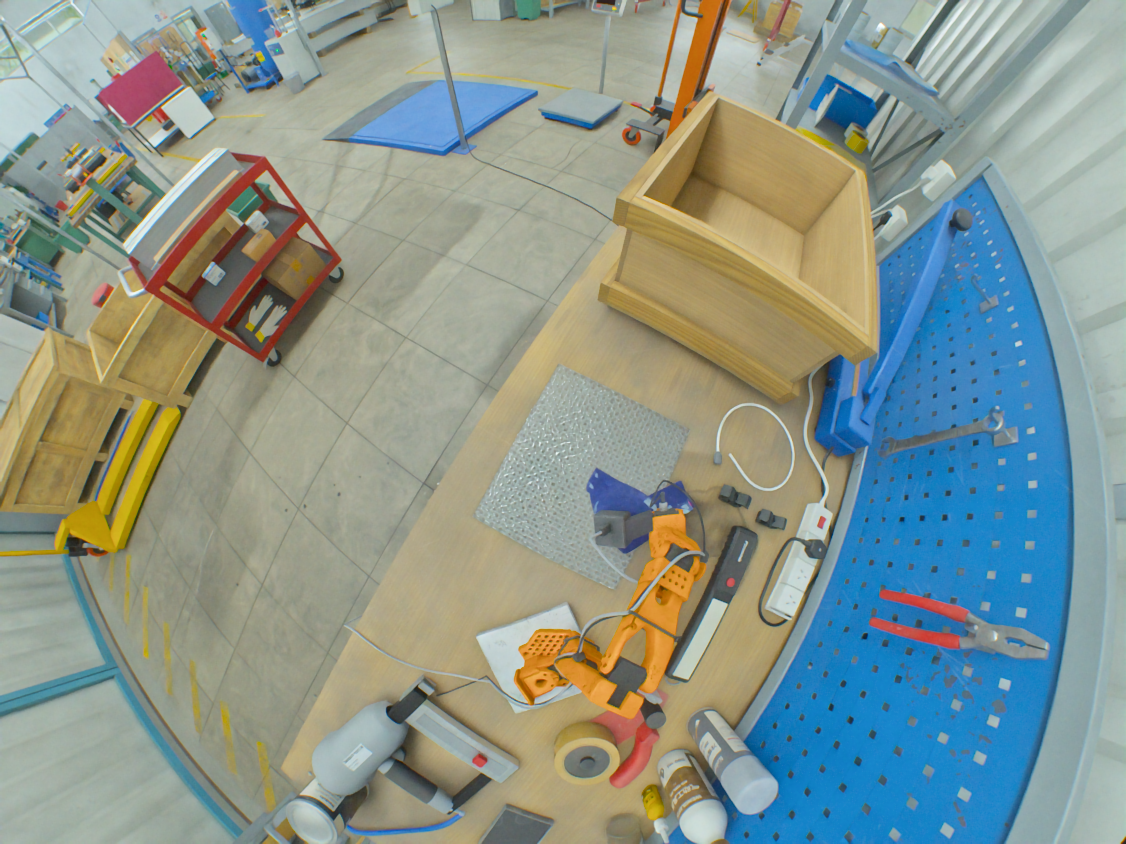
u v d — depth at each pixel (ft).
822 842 0.476
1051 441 0.489
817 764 0.730
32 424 2.557
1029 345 0.634
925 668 0.617
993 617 0.486
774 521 1.599
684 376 1.921
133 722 2.446
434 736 1.240
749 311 1.387
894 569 1.002
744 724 1.220
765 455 1.786
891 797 0.424
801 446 1.796
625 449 1.808
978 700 0.396
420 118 6.771
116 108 5.822
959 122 1.097
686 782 1.027
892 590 0.954
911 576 0.894
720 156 1.982
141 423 4.321
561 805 1.206
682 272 1.435
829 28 1.744
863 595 1.100
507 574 1.634
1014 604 0.441
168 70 6.716
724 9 3.367
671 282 1.538
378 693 1.411
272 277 4.115
